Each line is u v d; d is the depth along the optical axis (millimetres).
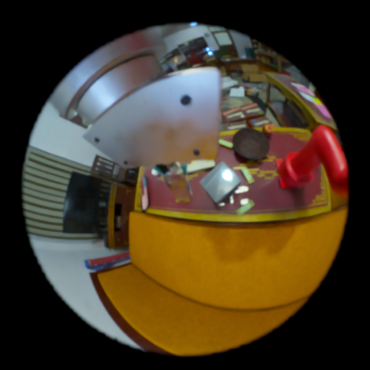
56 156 451
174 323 184
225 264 419
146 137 59
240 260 385
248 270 340
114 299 245
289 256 228
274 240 317
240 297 285
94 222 789
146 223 799
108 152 73
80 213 653
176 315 256
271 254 301
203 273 462
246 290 290
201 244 524
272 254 298
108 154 76
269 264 286
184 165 114
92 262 494
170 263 594
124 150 73
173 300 404
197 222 646
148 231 768
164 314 254
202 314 263
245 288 300
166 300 395
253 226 424
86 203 777
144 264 726
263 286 244
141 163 96
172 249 612
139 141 63
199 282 453
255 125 470
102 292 251
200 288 434
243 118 537
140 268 748
